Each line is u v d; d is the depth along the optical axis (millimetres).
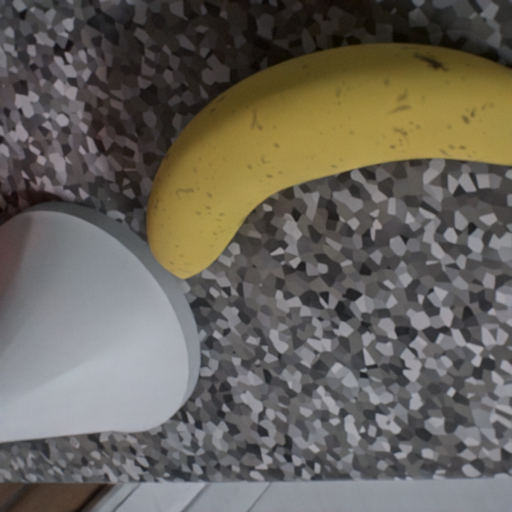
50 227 399
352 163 297
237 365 400
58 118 389
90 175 394
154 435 442
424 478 380
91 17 361
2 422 372
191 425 428
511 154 279
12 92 395
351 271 355
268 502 985
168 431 437
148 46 355
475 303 336
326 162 297
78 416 390
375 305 356
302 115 289
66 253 391
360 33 314
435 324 347
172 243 346
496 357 341
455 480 1252
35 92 389
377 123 282
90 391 386
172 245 347
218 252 355
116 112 374
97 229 392
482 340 341
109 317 385
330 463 399
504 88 275
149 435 444
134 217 392
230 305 388
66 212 399
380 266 348
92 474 476
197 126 315
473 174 316
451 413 360
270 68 307
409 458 379
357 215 343
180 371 402
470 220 324
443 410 361
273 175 307
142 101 366
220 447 425
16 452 498
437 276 339
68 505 785
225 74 344
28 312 382
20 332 378
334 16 316
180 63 351
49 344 378
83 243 392
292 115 291
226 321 393
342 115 284
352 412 382
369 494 1112
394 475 386
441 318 345
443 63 279
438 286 340
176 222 336
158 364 396
